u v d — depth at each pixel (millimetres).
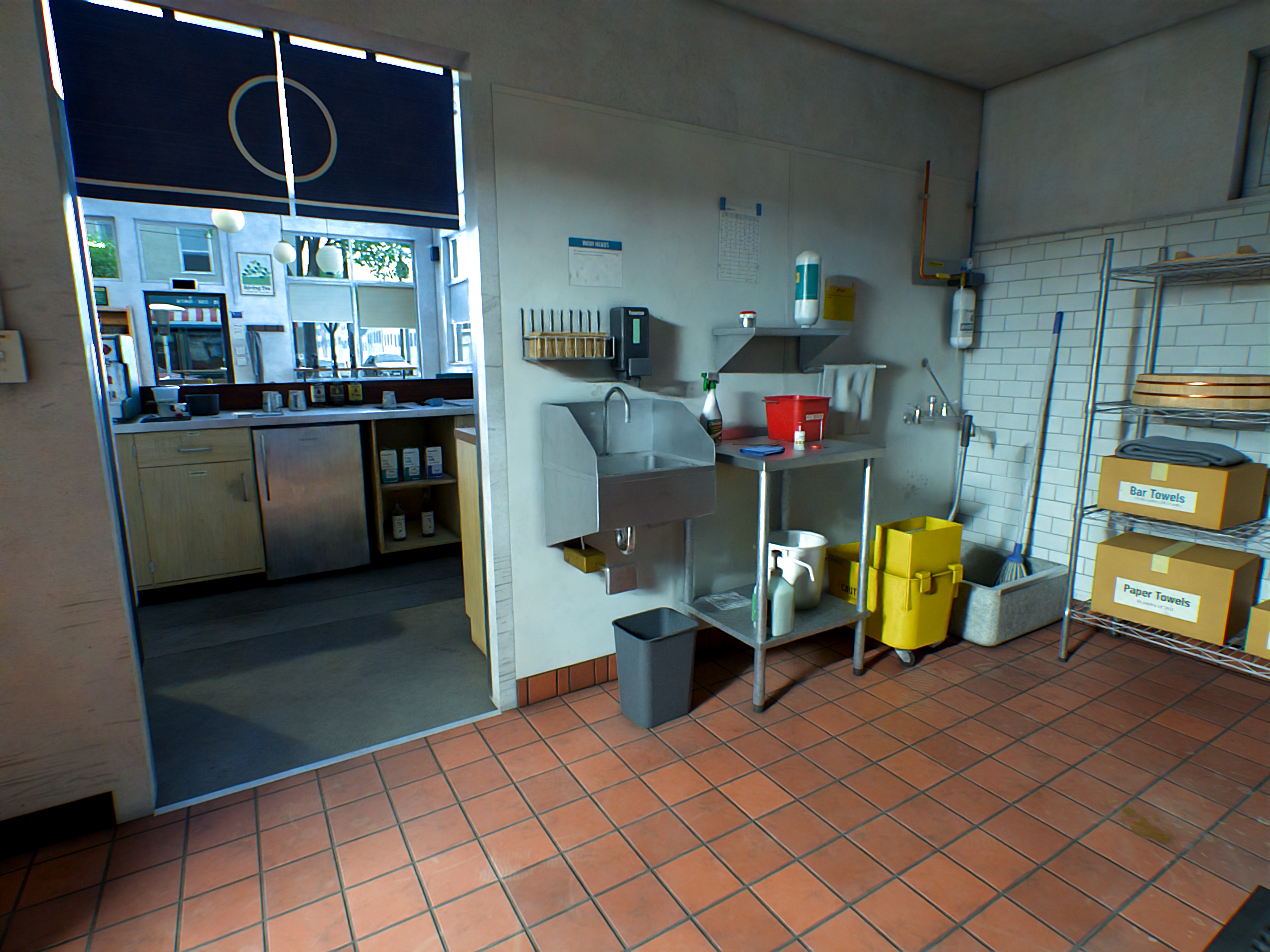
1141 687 2429
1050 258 2962
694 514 2110
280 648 2808
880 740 2111
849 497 3062
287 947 1389
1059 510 3033
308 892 1531
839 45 2644
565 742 2114
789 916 1456
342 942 1400
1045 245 2976
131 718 1741
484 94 1971
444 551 4041
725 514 2689
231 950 1383
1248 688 2416
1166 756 2017
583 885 1545
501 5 1959
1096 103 2757
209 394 3600
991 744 2085
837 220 2771
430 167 2077
